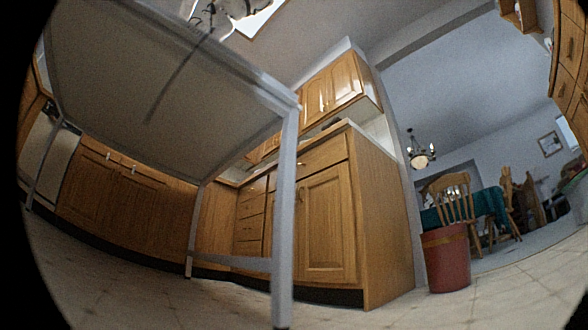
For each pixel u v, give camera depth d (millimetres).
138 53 475
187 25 448
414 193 1303
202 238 1345
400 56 1875
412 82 2585
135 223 977
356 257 718
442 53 2102
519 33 1456
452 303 439
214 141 980
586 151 332
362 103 1597
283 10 1756
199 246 1301
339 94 1700
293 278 880
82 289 150
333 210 888
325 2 1690
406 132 3605
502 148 3234
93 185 786
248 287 1232
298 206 1068
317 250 856
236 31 1827
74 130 707
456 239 687
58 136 566
